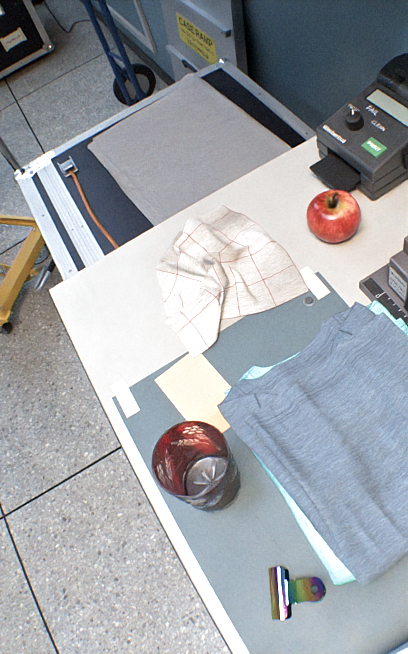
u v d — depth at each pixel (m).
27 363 1.835
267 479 0.579
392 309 0.636
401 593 0.491
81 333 0.728
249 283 0.712
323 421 0.558
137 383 0.672
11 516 1.561
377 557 0.485
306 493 0.516
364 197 0.748
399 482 0.531
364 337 0.605
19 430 1.708
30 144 2.475
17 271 1.913
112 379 0.682
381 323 0.601
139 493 1.526
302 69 1.282
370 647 0.471
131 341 0.705
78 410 1.703
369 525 0.504
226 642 0.502
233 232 0.755
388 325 0.595
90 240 1.146
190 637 1.297
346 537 0.497
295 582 0.504
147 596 1.372
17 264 1.931
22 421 1.723
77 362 1.795
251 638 0.498
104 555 1.451
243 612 0.513
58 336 1.865
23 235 2.161
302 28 1.163
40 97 2.675
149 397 0.659
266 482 0.578
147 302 0.731
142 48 2.550
